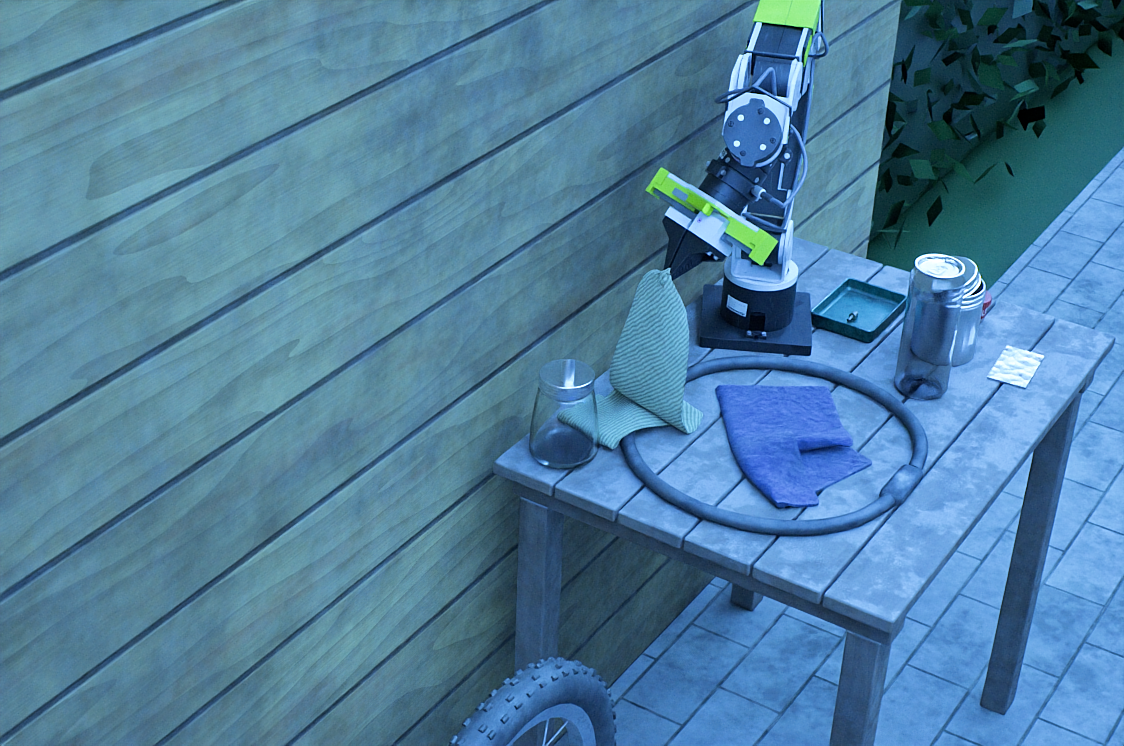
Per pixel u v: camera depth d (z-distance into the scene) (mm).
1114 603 2886
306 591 1883
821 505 2019
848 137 2806
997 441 2142
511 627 2329
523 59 1920
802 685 2696
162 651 1700
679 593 2800
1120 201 4168
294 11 1572
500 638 2312
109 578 1598
